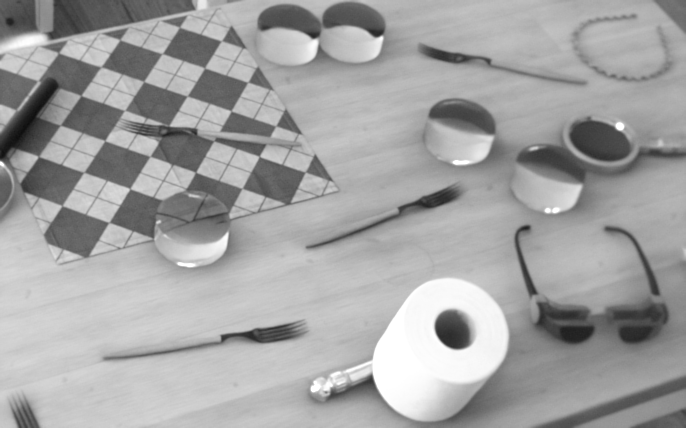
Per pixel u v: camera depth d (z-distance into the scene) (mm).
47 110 1683
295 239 1580
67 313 1482
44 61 1741
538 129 1737
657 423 2397
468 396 1380
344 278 1547
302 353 1473
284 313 1507
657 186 1687
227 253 1557
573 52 1842
